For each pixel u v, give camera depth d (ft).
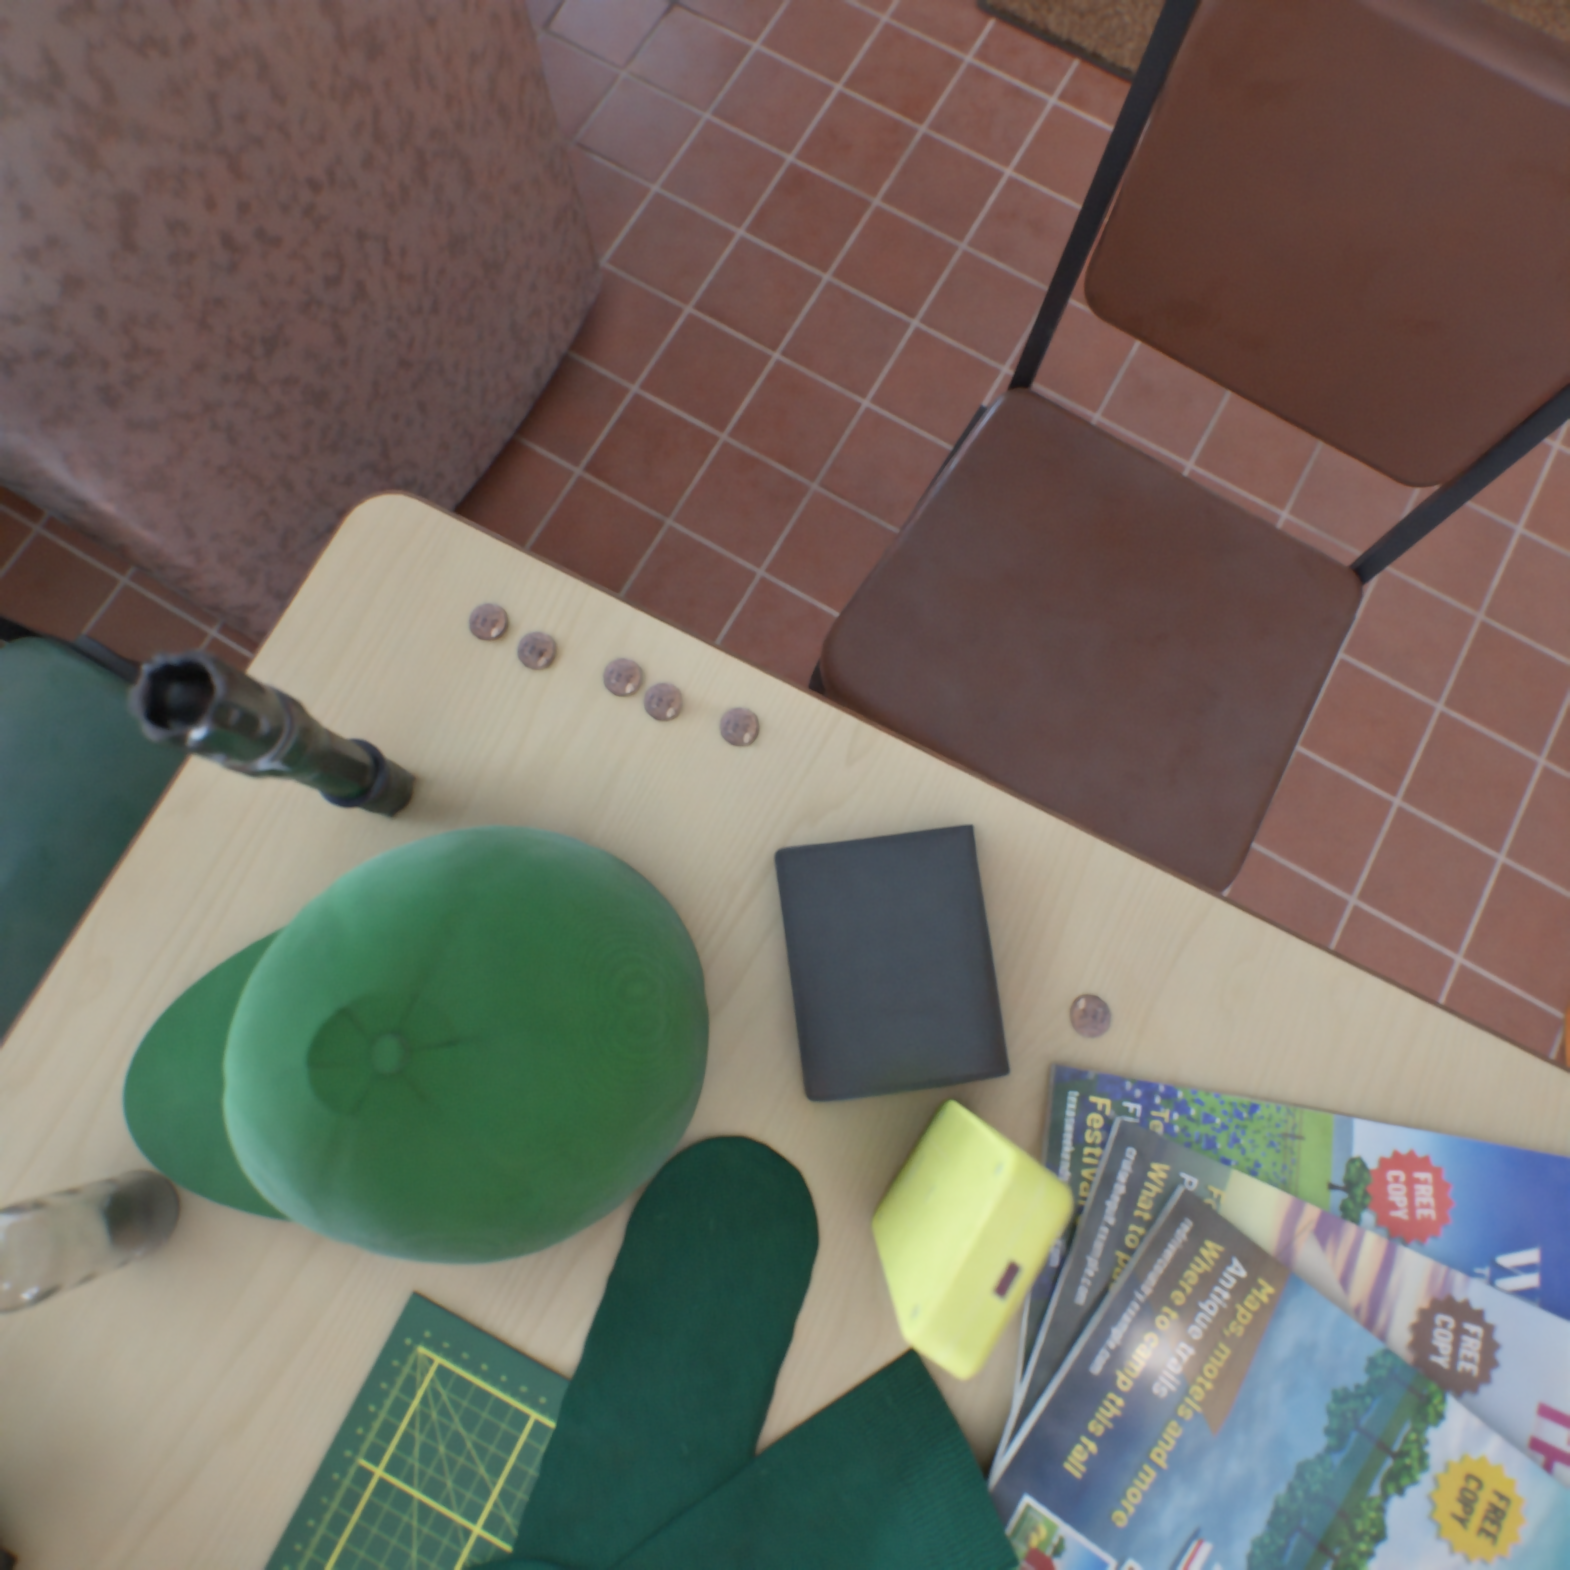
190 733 0.910
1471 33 1.478
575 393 4.242
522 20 3.021
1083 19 4.652
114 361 2.417
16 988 2.232
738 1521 1.213
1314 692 2.430
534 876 1.148
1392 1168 1.309
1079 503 2.517
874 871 1.344
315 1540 1.212
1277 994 1.373
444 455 3.722
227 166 2.349
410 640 1.457
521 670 1.451
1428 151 1.627
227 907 1.374
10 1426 1.239
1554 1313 1.276
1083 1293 1.254
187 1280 1.276
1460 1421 1.213
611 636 1.464
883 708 2.403
